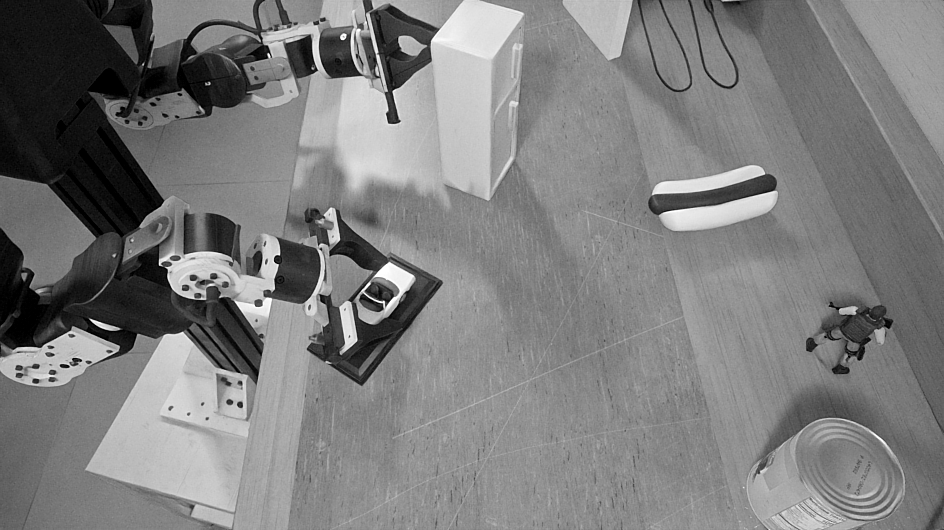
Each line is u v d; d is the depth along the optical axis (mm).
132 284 502
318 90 856
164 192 1954
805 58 764
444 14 943
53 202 1944
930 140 626
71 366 565
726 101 819
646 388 597
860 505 440
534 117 812
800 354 613
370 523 536
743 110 808
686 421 578
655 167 758
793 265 672
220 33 2216
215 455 1004
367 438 578
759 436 569
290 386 611
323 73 703
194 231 489
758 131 786
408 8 955
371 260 647
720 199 680
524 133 796
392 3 963
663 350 619
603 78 850
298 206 740
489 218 720
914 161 606
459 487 551
